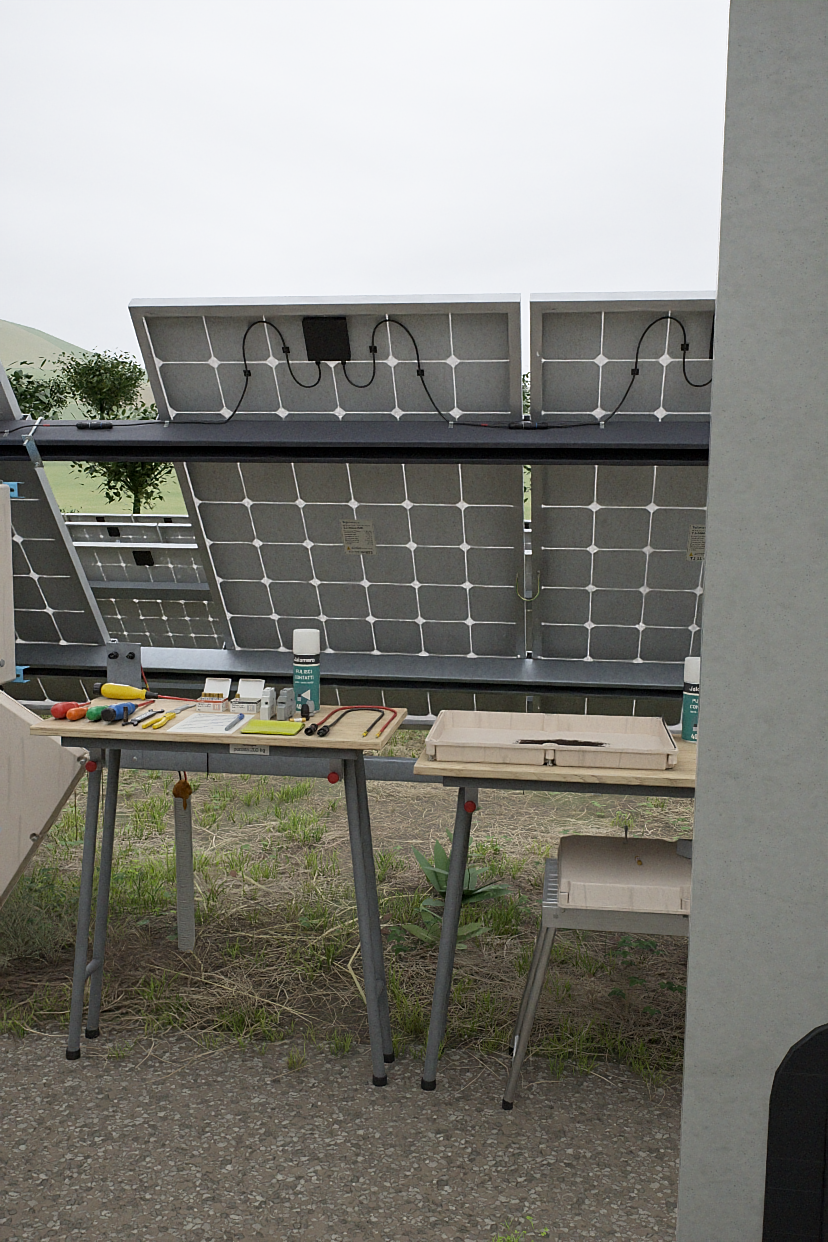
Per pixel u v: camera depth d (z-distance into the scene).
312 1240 2.080
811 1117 0.411
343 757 2.450
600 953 3.314
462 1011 3.011
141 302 2.846
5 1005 3.016
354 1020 2.953
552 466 3.090
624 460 2.886
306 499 3.279
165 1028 2.894
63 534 3.456
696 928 0.412
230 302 2.810
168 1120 2.471
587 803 5.064
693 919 0.411
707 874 0.409
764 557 0.393
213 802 5.011
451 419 3.017
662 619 3.458
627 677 3.510
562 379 2.888
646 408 2.921
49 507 3.369
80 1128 2.436
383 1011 2.720
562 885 2.425
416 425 2.969
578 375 2.874
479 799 5.110
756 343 0.385
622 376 2.861
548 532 3.261
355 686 3.652
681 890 2.390
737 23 0.374
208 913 3.600
